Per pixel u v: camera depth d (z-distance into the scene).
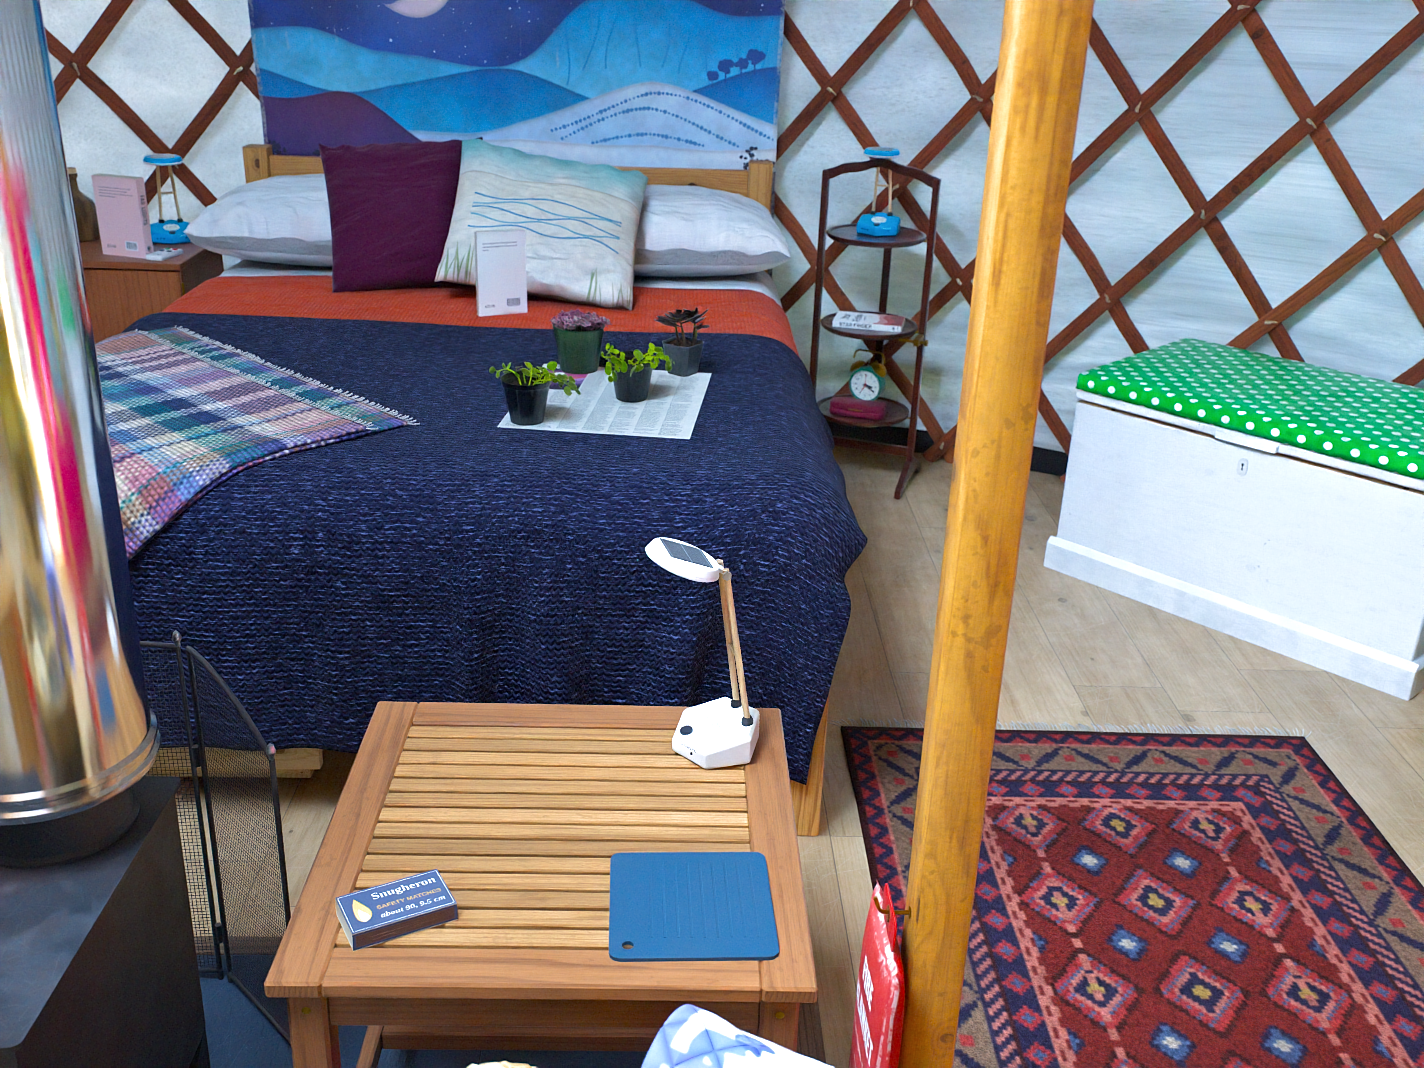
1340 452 2.865
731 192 3.885
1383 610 2.891
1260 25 3.380
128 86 3.818
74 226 1.176
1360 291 3.465
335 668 2.214
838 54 3.837
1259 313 3.587
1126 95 3.583
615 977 1.395
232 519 2.152
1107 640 3.097
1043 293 1.084
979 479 1.146
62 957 1.207
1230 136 3.530
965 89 3.775
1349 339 3.516
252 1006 1.957
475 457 2.258
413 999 1.413
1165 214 3.664
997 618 1.197
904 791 2.504
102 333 3.562
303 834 2.345
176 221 3.751
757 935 1.452
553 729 1.829
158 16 3.779
